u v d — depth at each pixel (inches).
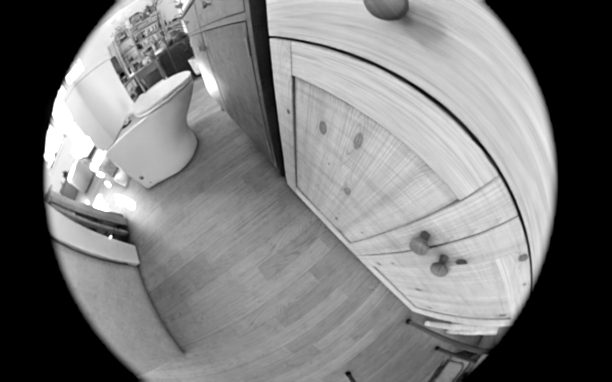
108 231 13.55
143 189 25.82
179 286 17.05
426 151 4.40
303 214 24.58
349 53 4.75
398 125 4.85
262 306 17.29
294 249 21.85
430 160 4.43
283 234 22.96
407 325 13.91
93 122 6.89
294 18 4.45
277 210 24.85
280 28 5.42
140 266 16.97
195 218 23.53
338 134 8.39
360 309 16.85
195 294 16.91
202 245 21.31
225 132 33.84
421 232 6.54
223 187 26.70
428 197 5.52
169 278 17.39
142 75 31.33
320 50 5.11
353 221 13.67
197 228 22.67
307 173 15.59
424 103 3.47
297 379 9.75
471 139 2.62
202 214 23.99
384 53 3.38
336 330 15.26
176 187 26.44
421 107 3.65
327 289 18.81
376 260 14.00
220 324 14.85
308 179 16.38
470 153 2.83
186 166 29.05
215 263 20.07
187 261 19.60
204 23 9.29
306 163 14.31
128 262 14.59
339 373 10.23
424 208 6.02
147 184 24.77
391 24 2.40
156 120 16.96
